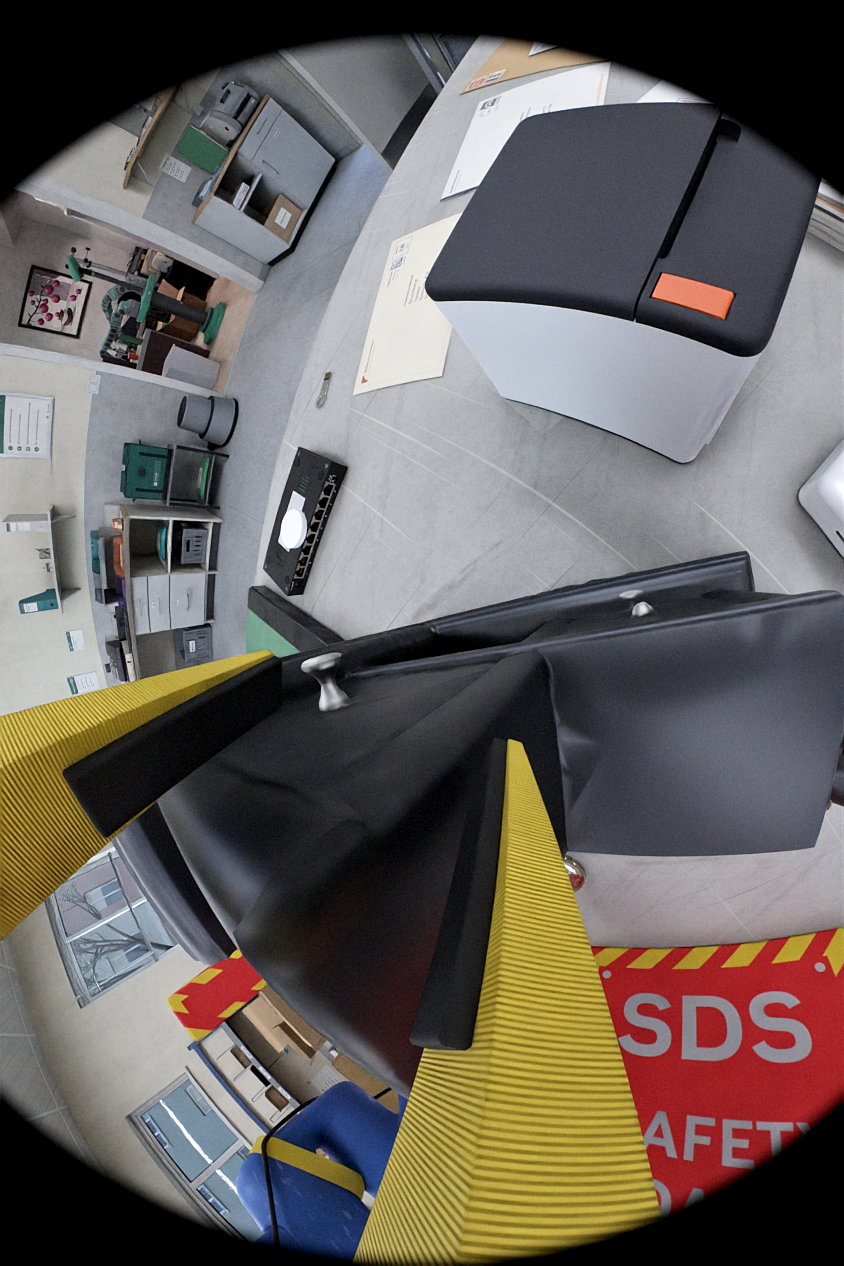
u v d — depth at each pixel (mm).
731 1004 87
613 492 156
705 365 55
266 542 373
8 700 1348
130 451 1345
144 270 1465
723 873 140
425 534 237
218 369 1940
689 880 156
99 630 1966
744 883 129
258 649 384
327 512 289
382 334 212
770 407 86
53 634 1596
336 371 253
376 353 221
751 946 116
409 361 205
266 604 349
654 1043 94
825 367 56
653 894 174
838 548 79
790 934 99
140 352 1565
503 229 59
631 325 59
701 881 150
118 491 1625
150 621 1944
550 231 52
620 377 90
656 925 173
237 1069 977
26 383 692
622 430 132
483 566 216
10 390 633
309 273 1140
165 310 1501
